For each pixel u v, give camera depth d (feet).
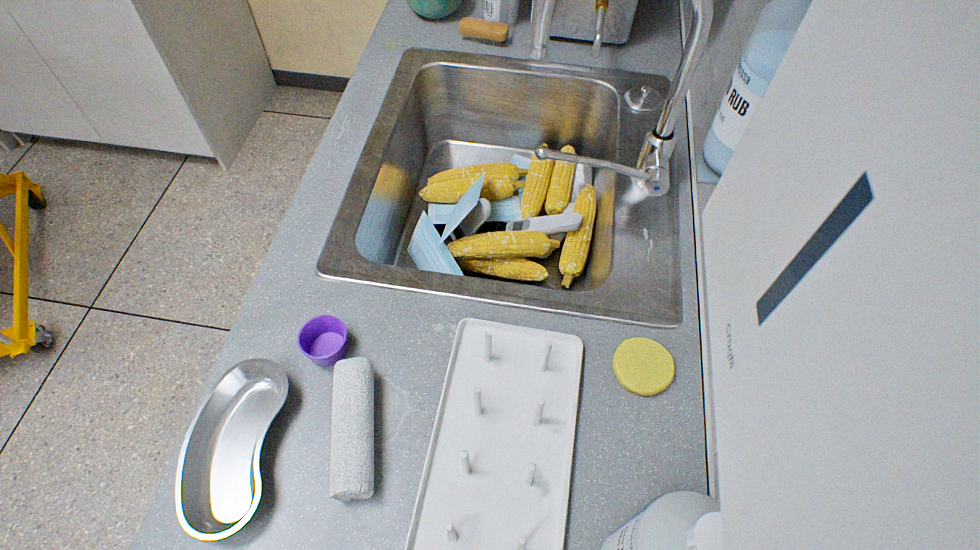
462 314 2.370
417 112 3.387
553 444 2.055
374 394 2.164
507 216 3.324
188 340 5.519
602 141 3.467
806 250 0.825
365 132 2.984
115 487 4.720
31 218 6.350
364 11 6.605
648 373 2.177
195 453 1.958
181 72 5.687
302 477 1.984
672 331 2.343
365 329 2.322
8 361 5.348
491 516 1.911
